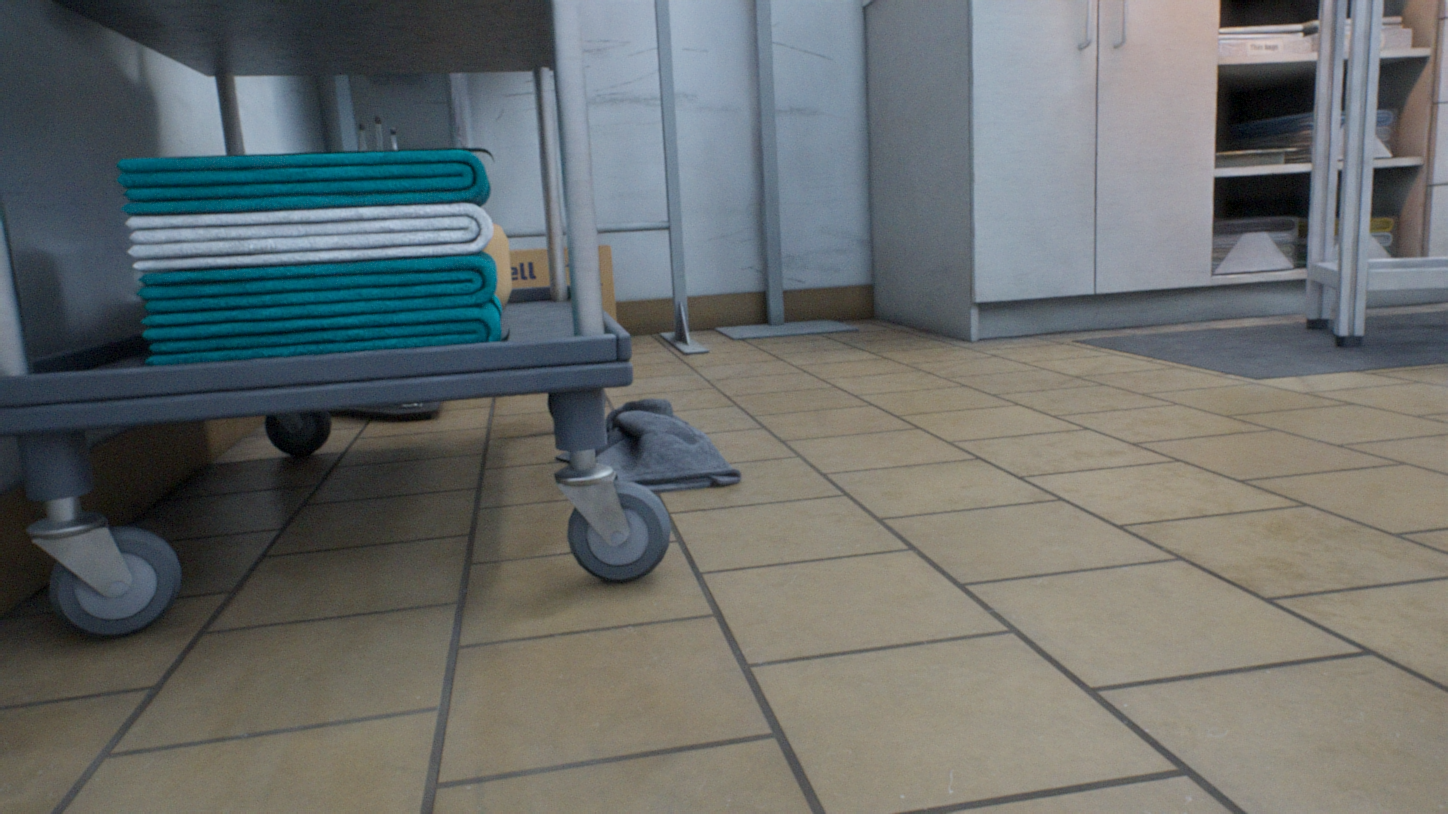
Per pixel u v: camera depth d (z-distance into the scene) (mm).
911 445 1394
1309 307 2240
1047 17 2310
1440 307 2586
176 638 850
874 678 706
